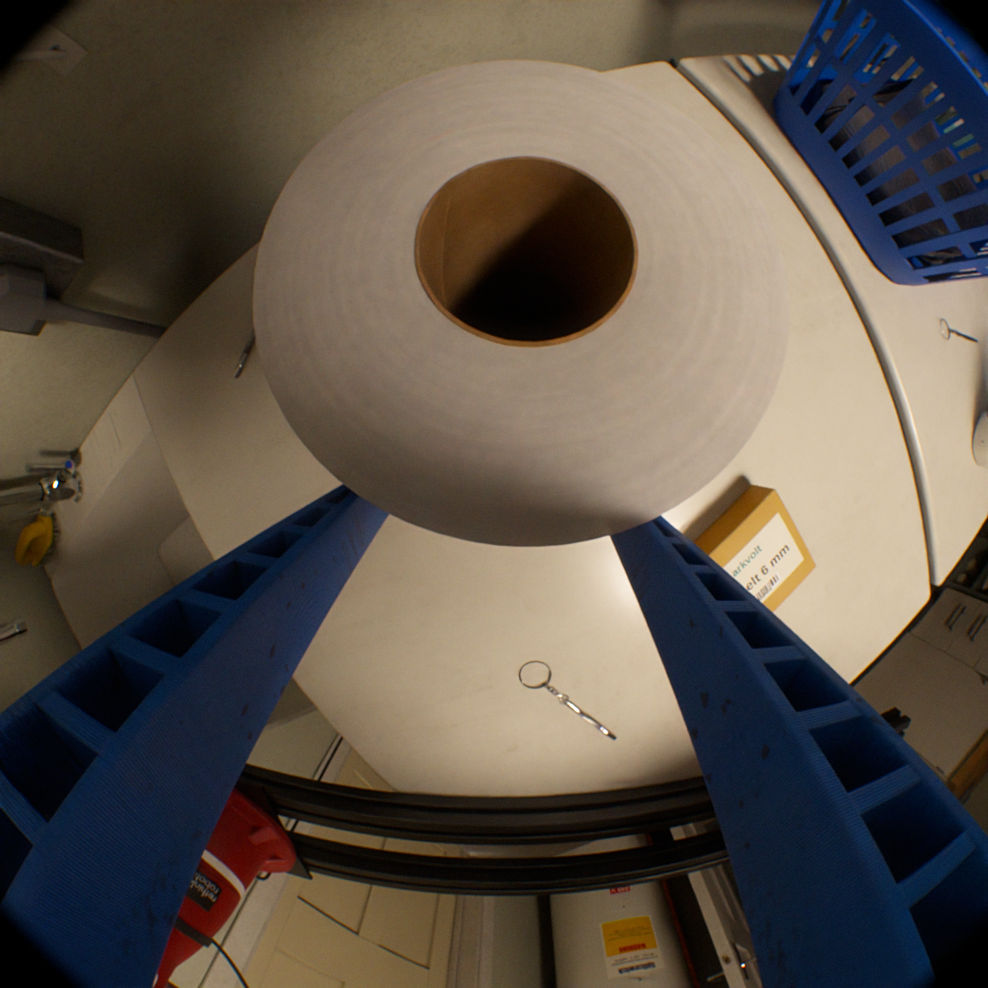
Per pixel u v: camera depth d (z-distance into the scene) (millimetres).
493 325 197
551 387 76
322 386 76
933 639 1095
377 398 76
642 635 323
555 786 346
